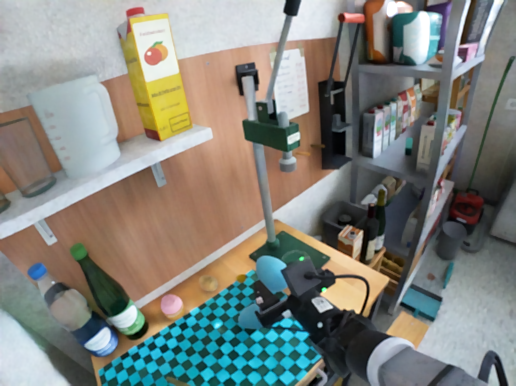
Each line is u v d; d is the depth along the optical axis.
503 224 1.577
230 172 0.722
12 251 0.404
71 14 0.368
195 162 0.638
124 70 0.466
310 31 0.764
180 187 0.632
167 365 0.507
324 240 1.234
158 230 0.626
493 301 1.288
